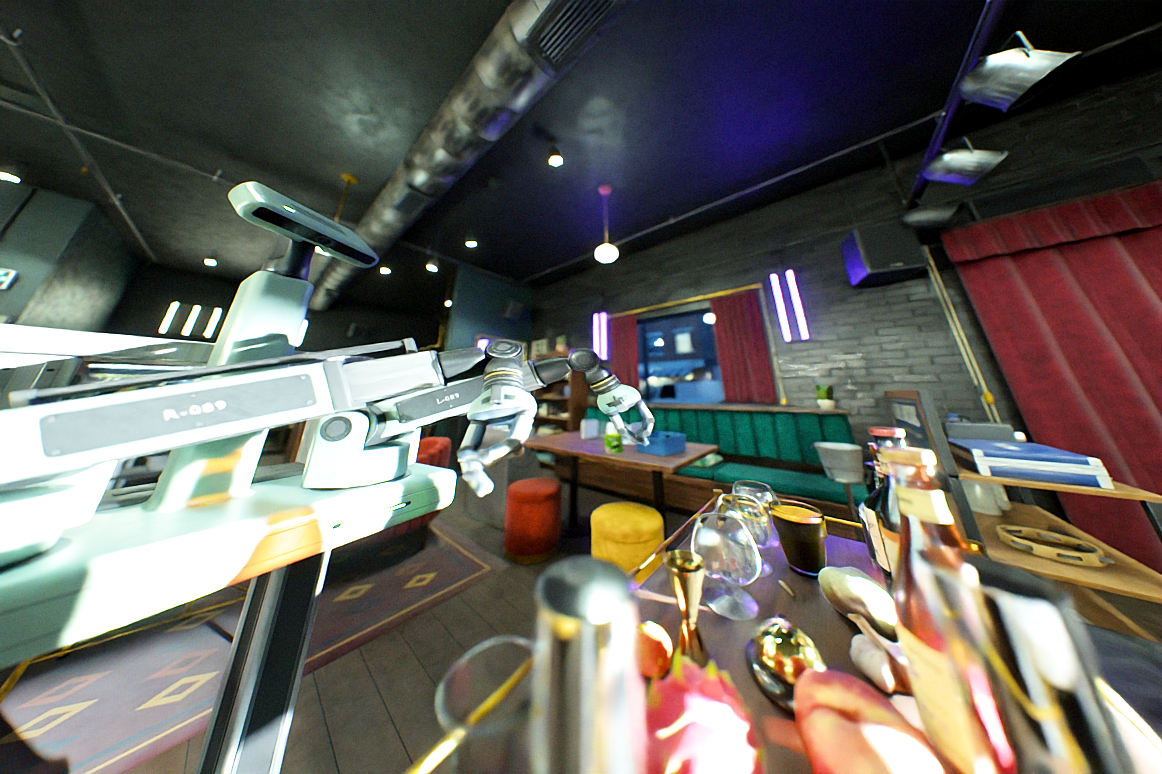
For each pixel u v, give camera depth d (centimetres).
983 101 100.2
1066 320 149.8
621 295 369.3
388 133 199.9
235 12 136.4
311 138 203.6
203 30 143.1
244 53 152.8
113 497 41.2
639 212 288.4
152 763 69.7
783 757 22.9
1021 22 141.2
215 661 96.0
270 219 47.2
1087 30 144.5
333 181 244.8
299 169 231.6
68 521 31.6
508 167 230.4
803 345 233.4
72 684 88.6
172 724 77.7
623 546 115.5
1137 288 138.0
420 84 168.4
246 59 155.5
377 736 75.0
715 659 31.4
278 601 52.1
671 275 328.5
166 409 29.6
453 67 159.7
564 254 374.8
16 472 25.3
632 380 317.5
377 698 84.4
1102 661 58.1
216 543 32.2
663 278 332.1
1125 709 23.0
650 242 345.8
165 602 29.1
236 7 134.6
